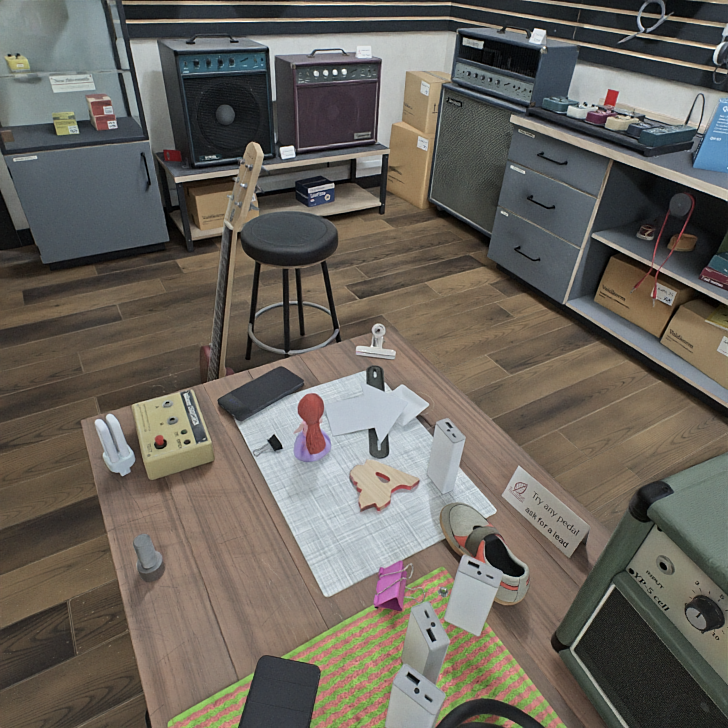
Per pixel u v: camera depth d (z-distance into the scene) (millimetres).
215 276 2738
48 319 2371
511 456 829
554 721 540
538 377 2199
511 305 2640
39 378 2058
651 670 465
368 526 715
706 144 1860
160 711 536
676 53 2307
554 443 1905
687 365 2159
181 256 2892
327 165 3544
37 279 2637
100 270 2735
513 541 709
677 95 2370
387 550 687
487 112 2831
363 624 609
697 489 422
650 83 2456
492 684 565
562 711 552
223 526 708
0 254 2821
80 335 2288
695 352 2133
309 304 2206
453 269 2912
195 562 665
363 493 745
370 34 3229
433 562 680
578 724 543
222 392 916
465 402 924
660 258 2139
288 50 3043
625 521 441
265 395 893
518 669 578
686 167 1914
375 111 3117
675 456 1880
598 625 518
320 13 3001
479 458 823
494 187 2943
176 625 603
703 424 2018
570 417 2016
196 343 2280
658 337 2306
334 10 3030
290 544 691
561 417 2014
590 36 2623
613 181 2179
